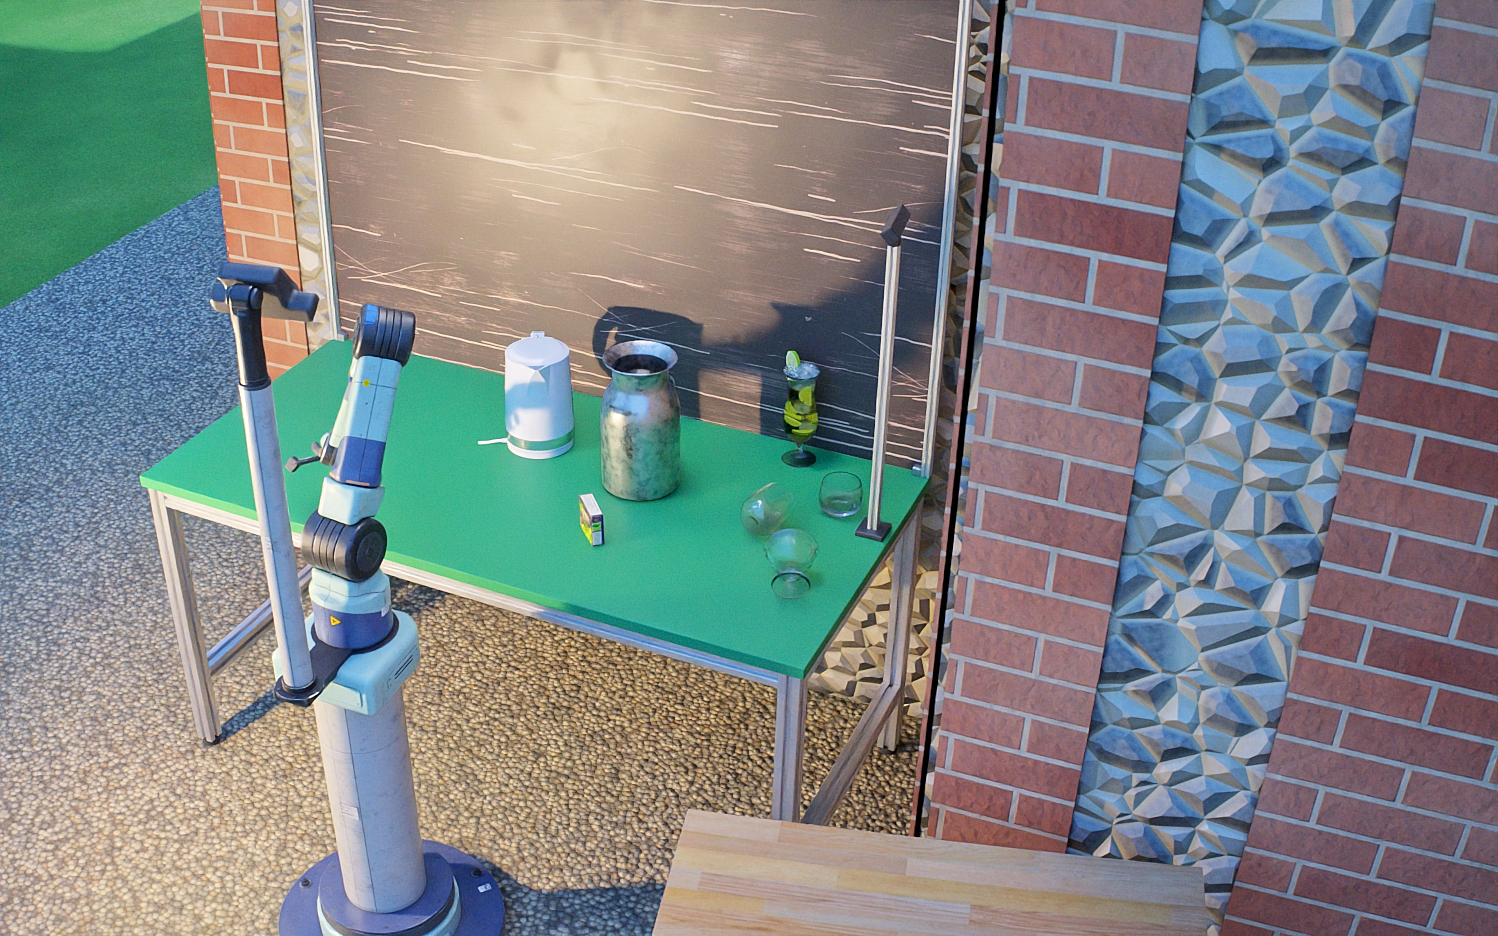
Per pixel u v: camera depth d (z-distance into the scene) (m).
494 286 3.819
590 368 3.819
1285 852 2.388
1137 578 2.273
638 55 3.382
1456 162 1.824
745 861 2.339
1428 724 2.191
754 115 3.343
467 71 3.567
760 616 3.124
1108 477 2.207
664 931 2.218
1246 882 2.443
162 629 4.286
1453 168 1.829
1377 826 2.303
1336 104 1.858
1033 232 2.081
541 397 3.523
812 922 2.238
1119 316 2.090
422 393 3.845
